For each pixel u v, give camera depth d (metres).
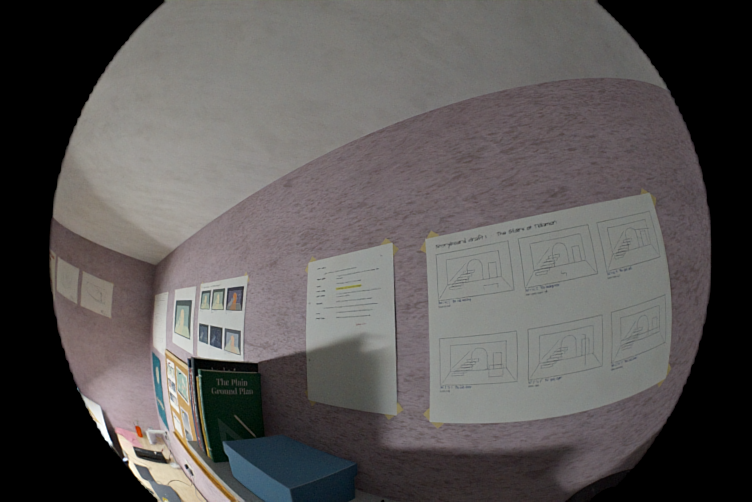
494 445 0.301
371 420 0.420
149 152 0.531
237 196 0.857
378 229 0.517
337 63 0.402
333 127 0.579
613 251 0.279
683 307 0.165
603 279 0.282
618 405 0.207
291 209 0.689
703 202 0.120
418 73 0.427
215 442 0.389
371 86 0.463
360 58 0.394
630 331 0.234
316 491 0.282
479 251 0.402
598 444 0.200
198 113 0.459
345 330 0.498
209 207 0.915
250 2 0.229
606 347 0.253
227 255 0.850
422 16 0.299
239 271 0.771
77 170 0.392
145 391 1.387
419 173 0.499
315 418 0.484
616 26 0.118
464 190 0.441
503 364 0.336
